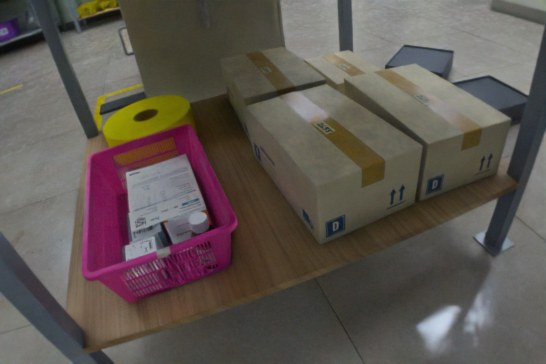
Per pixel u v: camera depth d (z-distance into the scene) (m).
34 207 1.257
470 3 2.895
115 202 0.824
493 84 1.378
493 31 2.201
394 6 2.947
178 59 1.256
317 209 0.605
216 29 1.241
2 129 1.974
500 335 0.662
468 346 0.660
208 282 0.624
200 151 0.745
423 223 0.662
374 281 0.830
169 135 0.848
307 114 0.764
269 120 0.765
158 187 0.756
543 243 0.821
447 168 0.678
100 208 0.708
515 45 1.957
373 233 0.662
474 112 0.691
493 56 1.837
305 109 0.783
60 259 1.020
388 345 0.698
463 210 0.678
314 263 0.627
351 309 0.780
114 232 0.724
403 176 0.646
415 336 0.702
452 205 0.687
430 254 0.865
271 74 0.974
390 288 0.807
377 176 0.616
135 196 0.741
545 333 0.640
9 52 4.290
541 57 0.562
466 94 0.757
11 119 2.083
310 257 0.639
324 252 0.644
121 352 0.757
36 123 1.935
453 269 0.817
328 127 0.709
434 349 0.671
